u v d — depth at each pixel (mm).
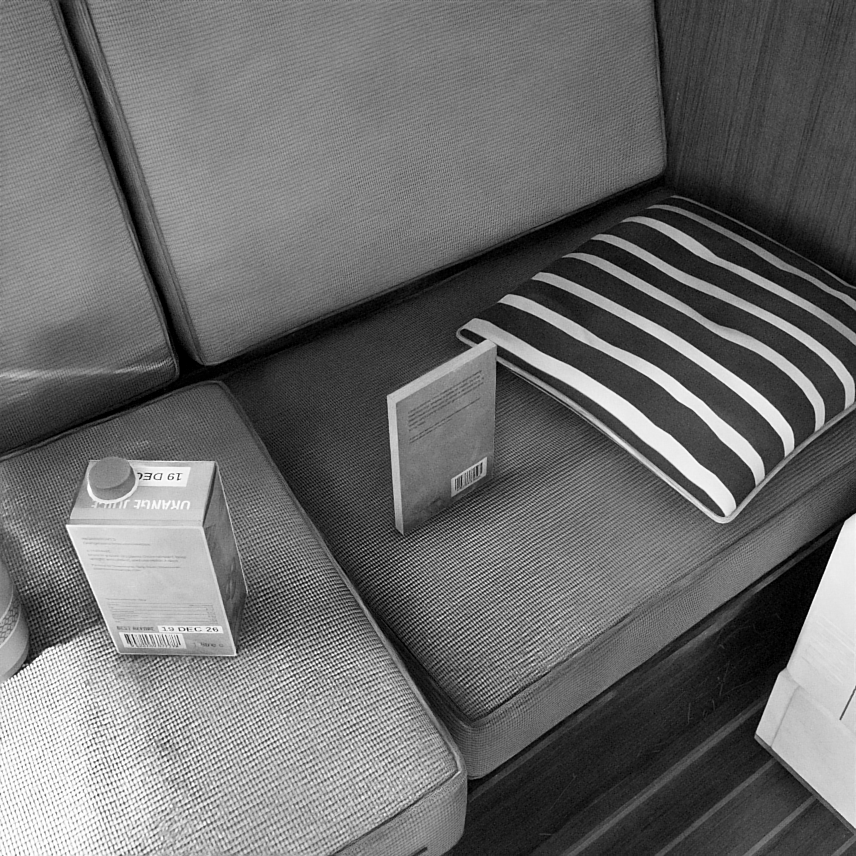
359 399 1211
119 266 1134
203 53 1091
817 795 1321
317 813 760
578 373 1145
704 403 1087
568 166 1377
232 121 1133
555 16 1290
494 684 963
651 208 1346
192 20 1074
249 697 819
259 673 832
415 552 1062
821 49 1222
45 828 752
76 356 1141
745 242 1266
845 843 1295
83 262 1110
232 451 999
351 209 1240
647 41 1383
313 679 828
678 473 1069
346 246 1255
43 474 984
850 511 1228
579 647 994
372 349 1270
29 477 981
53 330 1118
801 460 1136
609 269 1236
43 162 1053
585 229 1422
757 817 1319
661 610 1033
